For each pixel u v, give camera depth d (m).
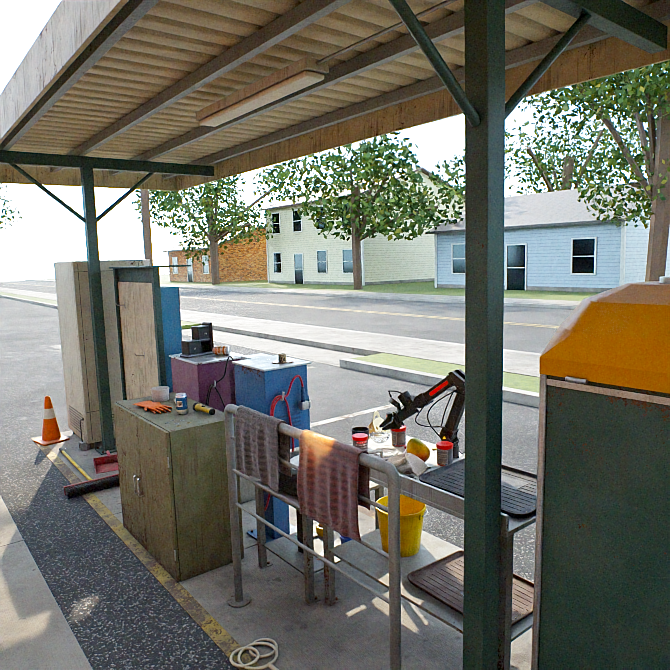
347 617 2.801
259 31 2.588
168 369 4.667
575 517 1.616
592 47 2.790
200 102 3.746
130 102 3.722
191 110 3.981
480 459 1.891
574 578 1.637
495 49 1.729
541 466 1.678
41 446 5.614
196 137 4.493
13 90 3.282
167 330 4.633
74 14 2.237
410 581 2.516
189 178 6.461
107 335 5.478
